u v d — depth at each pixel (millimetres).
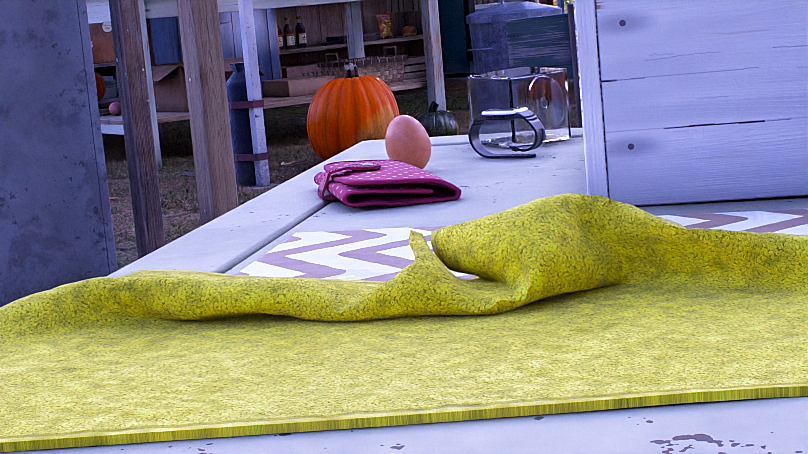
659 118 995
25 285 2664
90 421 559
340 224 1045
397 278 697
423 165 1300
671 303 685
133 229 3942
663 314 664
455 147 1501
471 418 533
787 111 978
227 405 566
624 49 991
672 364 577
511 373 584
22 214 2649
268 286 712
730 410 518
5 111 2612
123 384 619
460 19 9064
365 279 828
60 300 727
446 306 687
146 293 726
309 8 8927
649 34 986
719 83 983
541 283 692
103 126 5775
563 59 3119
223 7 5657
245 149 4660
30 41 2632
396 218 1052
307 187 1251
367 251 919
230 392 590
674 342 612
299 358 639
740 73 979
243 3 4554
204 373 626
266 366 629
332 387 585
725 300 681
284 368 623
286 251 945
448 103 7472
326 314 700
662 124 996
